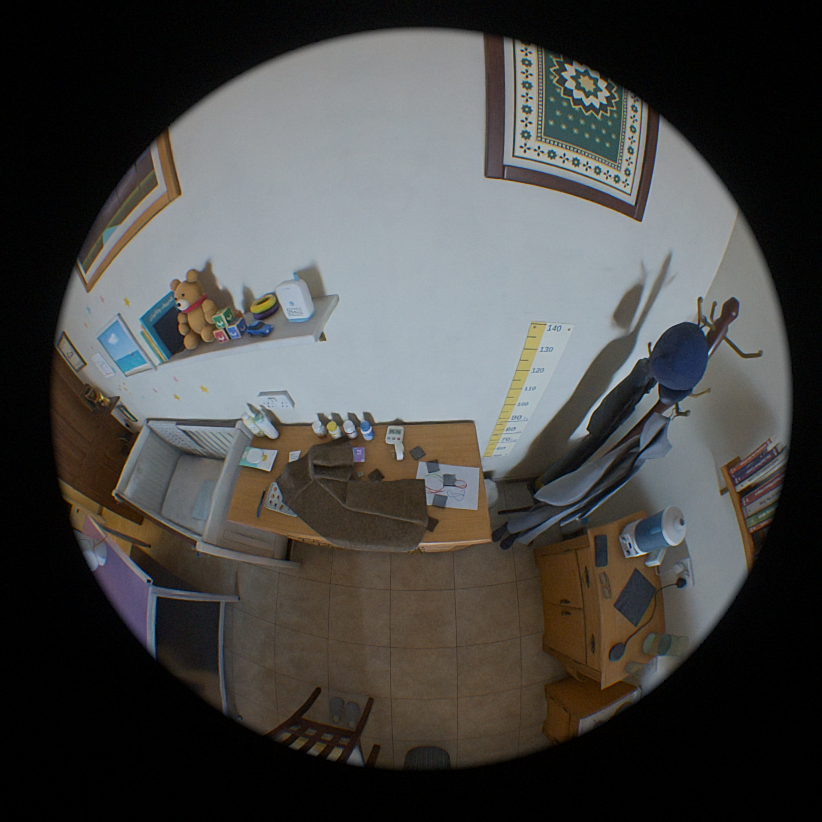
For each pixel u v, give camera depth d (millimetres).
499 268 510
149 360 623
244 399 887
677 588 406
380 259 495
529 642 901
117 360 573
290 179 314
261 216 365
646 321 574
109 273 269
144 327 346
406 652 931
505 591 1176
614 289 510
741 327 276
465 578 1264
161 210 238
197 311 420
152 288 405
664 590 475
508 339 684
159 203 210
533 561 1287
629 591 545
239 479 829
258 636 868
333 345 693
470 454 906
